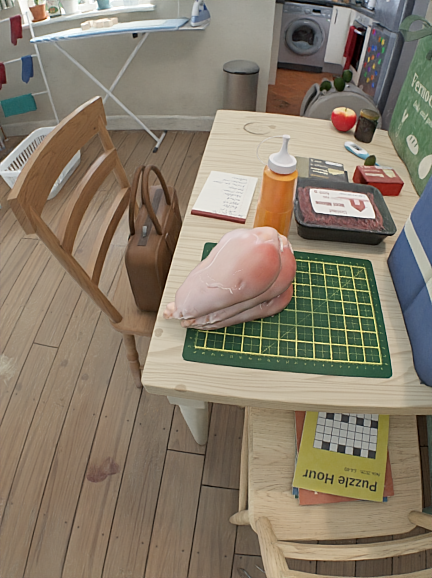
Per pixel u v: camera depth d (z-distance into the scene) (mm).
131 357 934
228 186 639
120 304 830
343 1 2886
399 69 1829
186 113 2245
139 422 1059
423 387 384
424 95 599
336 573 737
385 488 531
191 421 643
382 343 426
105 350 1230
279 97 2827
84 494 896
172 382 400
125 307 824
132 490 915
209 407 1097
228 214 585
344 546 375
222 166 698
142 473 951
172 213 769
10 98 2006
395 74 1901
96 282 696
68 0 1552
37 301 1371
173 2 1593
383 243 553
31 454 964
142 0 1659
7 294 1395
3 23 1670
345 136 813
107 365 1191
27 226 485
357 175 649
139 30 1454
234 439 1026
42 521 826
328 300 473
